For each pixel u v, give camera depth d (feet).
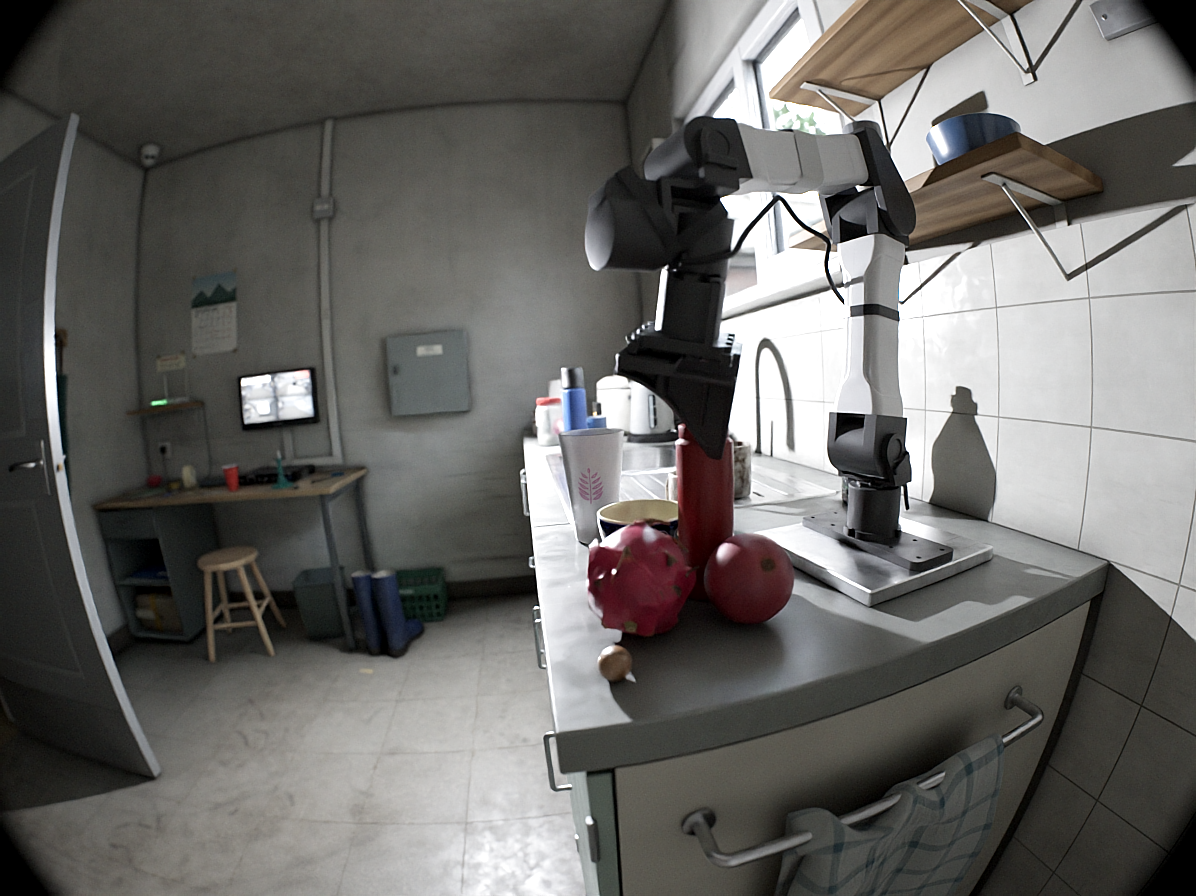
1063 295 1.374
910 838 1.024
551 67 6.320
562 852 3.140
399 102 6.711
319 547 7.684
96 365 5.557
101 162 4.891
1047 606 1.165
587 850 1.393
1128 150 0.906
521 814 3.556
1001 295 1.695
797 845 0.899
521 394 7.921
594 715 0.986
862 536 1.654
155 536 5.703
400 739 4.514
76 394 5.094
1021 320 1.610
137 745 3.103
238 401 7.147
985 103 1.499
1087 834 1.021
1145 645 1.017
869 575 1.428
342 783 3.763
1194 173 0.659
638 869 1.031
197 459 7.120
